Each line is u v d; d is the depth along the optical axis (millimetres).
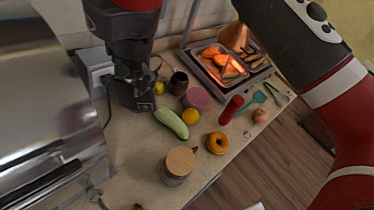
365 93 246
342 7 2197
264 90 1268
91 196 500
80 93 382
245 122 1040
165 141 806
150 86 418
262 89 1266
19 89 325
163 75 1009
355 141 233
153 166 731
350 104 248
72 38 746
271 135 2266
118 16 272
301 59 263
